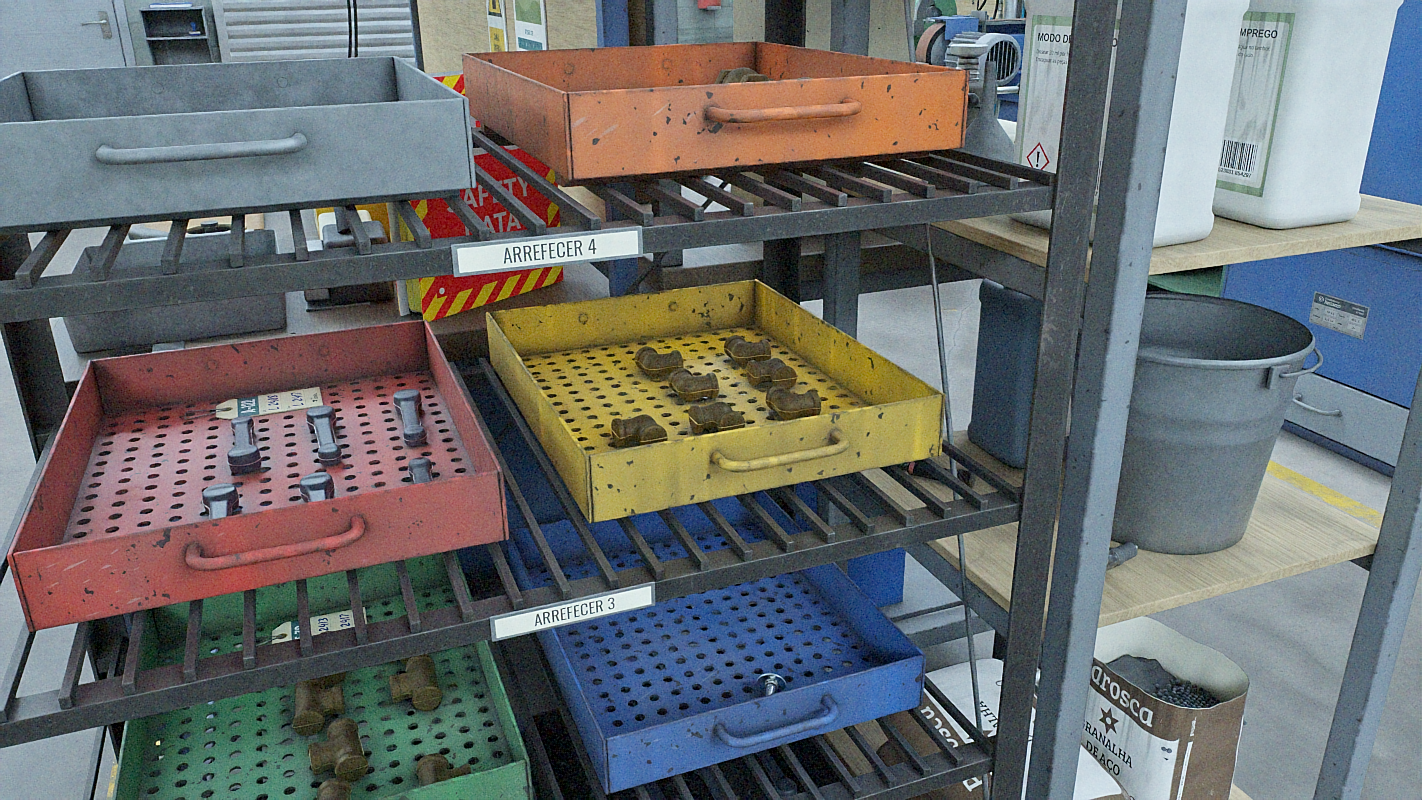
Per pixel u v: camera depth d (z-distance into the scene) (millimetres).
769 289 1386
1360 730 1380
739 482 987
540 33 1710
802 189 896
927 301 4394
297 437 1120
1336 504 2724
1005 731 1119
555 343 1352
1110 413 1026
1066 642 1119
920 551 1376
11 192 700
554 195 864
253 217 2002
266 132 743
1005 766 1138
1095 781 1415
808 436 997
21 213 706
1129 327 997
